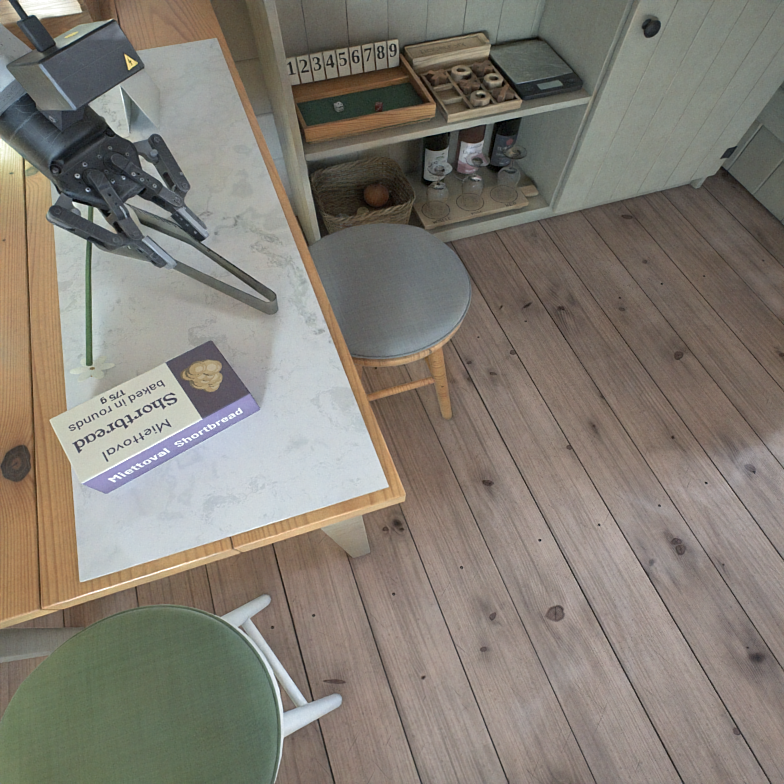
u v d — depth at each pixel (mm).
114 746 550
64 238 571
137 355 495
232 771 540
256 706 573
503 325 1416
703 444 1243
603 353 1372
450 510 1163
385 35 1196
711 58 1188
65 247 565
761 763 935
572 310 1442
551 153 1426
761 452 1234
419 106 1106
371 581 1087
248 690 579
